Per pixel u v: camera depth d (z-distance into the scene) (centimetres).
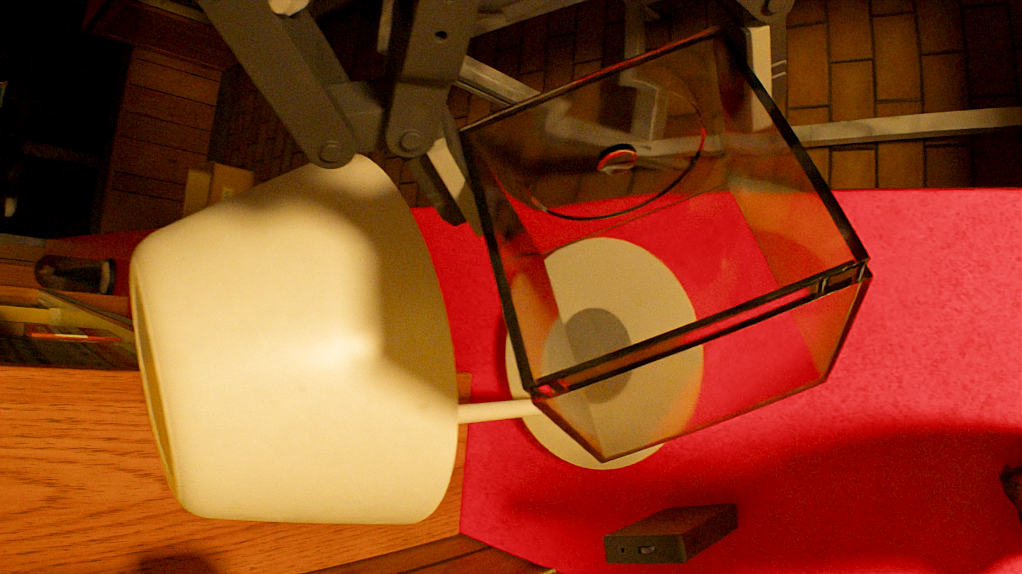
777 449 41.6
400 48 12.9
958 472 33.3
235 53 11.6
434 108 13.9
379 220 25.3
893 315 37.3
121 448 35.7
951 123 95.6
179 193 304.8
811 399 40.4
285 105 12.9
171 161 300.2
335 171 27.6
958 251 34.8
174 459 22.2
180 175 304.6
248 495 23.4
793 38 130.0
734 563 42.4
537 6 12.6
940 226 35.7
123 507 35.6
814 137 112.9
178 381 21.2
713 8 15.4
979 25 102.6
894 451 36.2
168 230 25.0
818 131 112.4
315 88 12.7
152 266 22.9
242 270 23.1
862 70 119.3
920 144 110.7
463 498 60.6
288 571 45.4
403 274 24.5
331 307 23.4
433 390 24.4
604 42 164.8
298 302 23.1
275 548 44.6
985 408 32.7
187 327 21.7
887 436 36.7
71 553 32.6
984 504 31.8
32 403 31.3
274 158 281.2
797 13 129.6
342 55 252.0
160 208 297.2
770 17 13.6
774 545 40.7
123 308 139.5
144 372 29.2
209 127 315.3
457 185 16.0
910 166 111.9
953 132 96.6
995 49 100.4
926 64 110.1
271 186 27.3
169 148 298.7
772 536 40.9
